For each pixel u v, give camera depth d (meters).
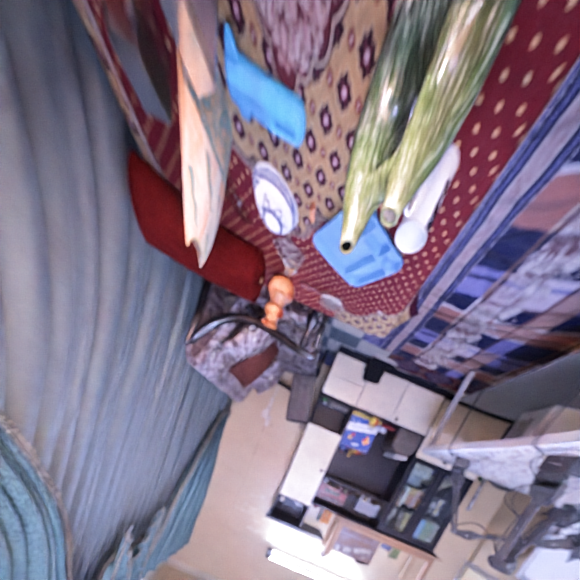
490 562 1.657
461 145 0.897
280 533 4.139
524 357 2.299
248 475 4.015
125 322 1.646
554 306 1.871
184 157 1.030
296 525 3.705
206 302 2.090
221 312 2.089
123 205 1.475
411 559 3.968
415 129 0.706
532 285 1.777
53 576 1.698
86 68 1.399
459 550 4.015
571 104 1.329
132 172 1.417
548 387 2.076
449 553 4.032
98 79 1.412
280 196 1.141
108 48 1.247
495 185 1.474
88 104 1.405
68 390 1.480
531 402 2.317
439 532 3.557
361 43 0.866
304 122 0.971
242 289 1.484
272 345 2.612
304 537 4.126
